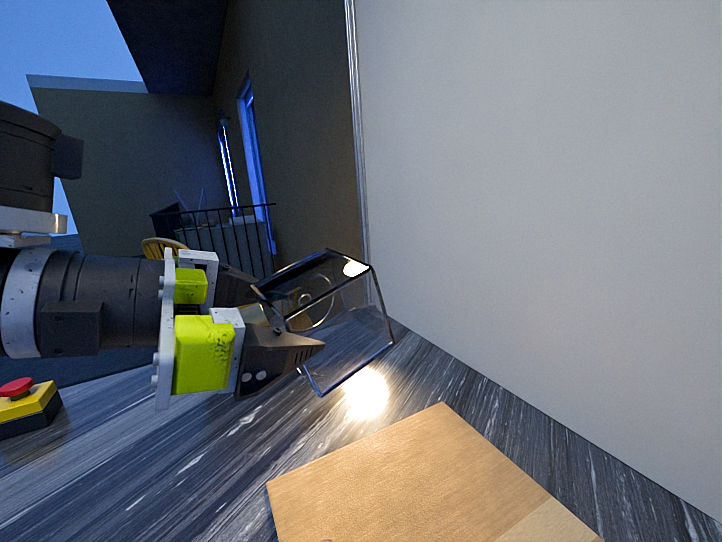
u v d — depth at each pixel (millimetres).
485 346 570
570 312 420
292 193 2583
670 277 321
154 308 166
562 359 443
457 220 571
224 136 6178
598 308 388
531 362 489
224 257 3131
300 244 2663
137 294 163
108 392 618
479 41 463
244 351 156
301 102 1999
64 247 8682
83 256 164
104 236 6317
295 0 1775
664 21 290
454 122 534
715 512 326
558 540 316
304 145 2102
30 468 453
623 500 353
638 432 375
